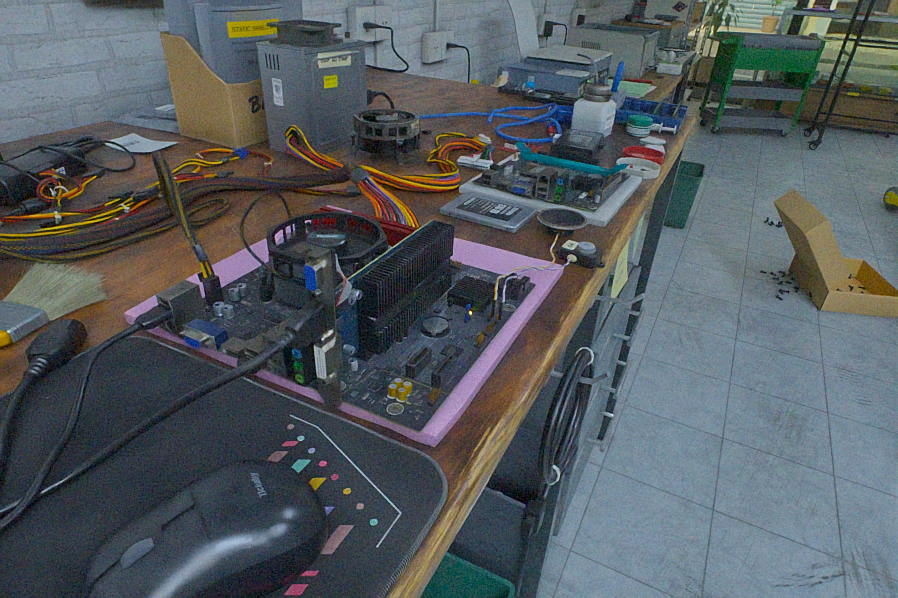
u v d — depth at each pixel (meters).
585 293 0.539
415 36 1.758
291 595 0.270
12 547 0.284
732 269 2.689
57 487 0.310
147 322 0.395
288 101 0.808
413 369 0.388
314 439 0.356
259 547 0.257
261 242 0.569
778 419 1.798
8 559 0.278
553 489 0.890
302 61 0.766
